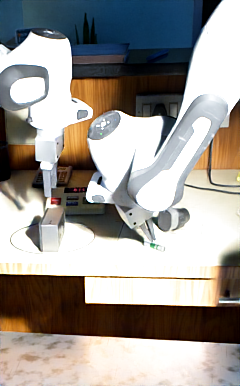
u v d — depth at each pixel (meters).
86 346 1.502
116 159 1.274
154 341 1.507
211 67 1.052
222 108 1.076
